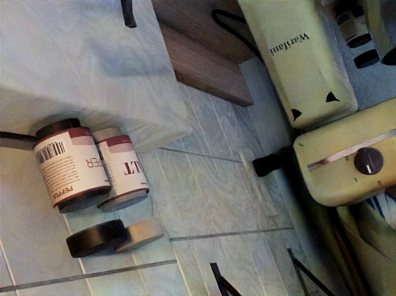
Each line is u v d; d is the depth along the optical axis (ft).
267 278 4.036
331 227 5.414
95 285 2.415
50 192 2.223
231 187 4.108
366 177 3.379
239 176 4.326
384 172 3.359
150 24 3.030
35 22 2.145
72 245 2.191
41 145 2.222
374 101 7.737
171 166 3.430
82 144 2.224
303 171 3.480
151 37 2.987
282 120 6.121
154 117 2.723
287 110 3.546
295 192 5.522
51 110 2.188
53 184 2.207
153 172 3.214
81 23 2.428
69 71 2.233
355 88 7.794
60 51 2.224
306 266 4.864
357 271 5.572
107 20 2.635
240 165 4.431
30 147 2.442
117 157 2.456
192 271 3.164
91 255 2.467
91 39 2.456
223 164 4.144
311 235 5.435
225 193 3.972
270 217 4.563
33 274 2.136
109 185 2.250
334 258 5.429
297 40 3.523
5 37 1.965
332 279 5.475
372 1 3.402
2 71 1.895
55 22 2.260
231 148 4.405
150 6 3.106
